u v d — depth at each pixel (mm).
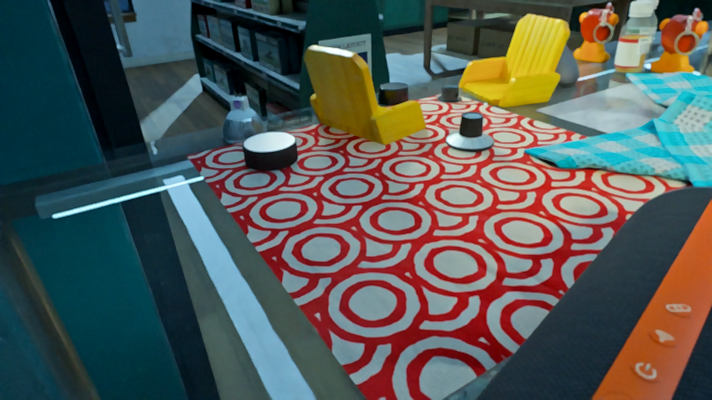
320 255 290
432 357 215
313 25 2084
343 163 412
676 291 144
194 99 3954
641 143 412
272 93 3305
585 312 145
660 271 154
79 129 630
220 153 444
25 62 567
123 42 1079
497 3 3629
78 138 634
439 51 4474
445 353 216
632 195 341
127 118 656
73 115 619
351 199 353
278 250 296
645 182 358
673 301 140
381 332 230
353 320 238
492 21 4366
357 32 2217
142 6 5023
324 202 350
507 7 3557
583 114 500
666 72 623
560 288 253
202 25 3778
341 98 450
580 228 305
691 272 151
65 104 608
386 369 210
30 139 604
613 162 370
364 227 317
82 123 628
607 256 181
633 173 366
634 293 146
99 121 649
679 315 134
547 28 543
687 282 147
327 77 446
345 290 259
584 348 129
